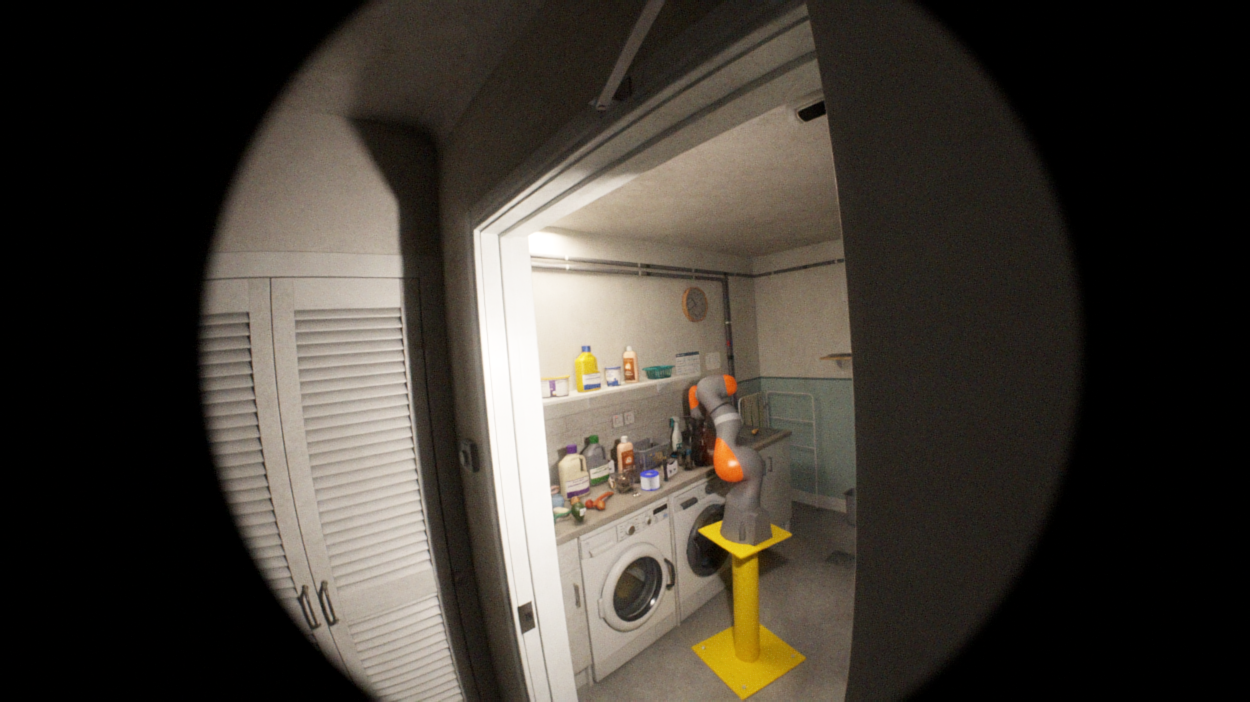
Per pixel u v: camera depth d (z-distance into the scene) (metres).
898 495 0.247
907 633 0.238
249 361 0.880
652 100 0.473
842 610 2.156
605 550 1.826
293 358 0.943
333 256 1.014
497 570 1.062
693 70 0.418
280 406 0.916
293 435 0.933
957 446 0.215
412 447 1.163
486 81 0.890
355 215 1.060
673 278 3.155
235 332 0.847
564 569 1.703
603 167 0.647
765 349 3.939
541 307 2.341
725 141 1.471
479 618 1.241
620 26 0.523
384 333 1.117
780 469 3.042
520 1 0.705
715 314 3.521
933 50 0.198
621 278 2.779
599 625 1.815
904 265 0.235
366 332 1.086
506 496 0.969
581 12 0.590
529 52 0.725
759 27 0.352
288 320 0.937
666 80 0.448
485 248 0.958
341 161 1.029
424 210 1.198
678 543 2.216
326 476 0.995
